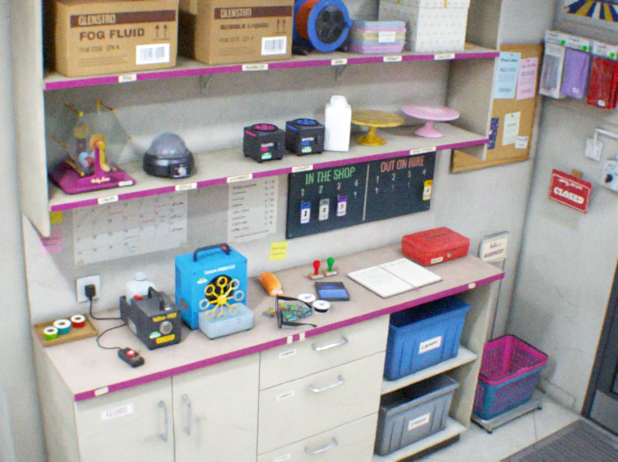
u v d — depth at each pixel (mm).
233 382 2615
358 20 2699
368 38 2694
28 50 2087
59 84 2078
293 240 3108
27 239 2459
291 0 2449
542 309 3982
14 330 2564
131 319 2574
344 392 2952
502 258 3814
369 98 3084
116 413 2379
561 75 3525
